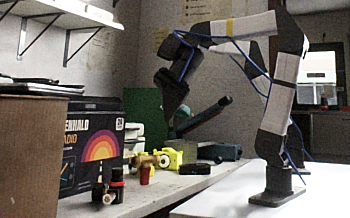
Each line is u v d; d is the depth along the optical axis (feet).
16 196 1.759
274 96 2.816
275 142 2.711
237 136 5.640
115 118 3.351
